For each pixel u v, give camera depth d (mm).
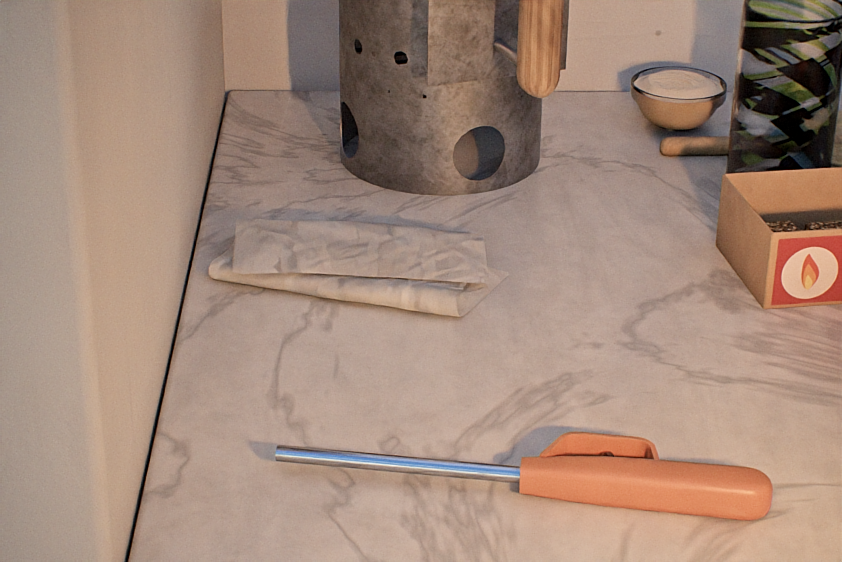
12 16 697
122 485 853
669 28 1465
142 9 929
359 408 989
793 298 1110
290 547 864
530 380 1022
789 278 1103
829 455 951
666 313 1103
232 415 979
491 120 1254
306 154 1339
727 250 1173
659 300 1120
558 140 1375
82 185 737
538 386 1015
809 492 917
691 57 1478
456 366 1036
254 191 1271
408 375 1025
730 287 1139
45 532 808
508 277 1147
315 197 1263
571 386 1016
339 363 1037
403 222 1225
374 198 1263
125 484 863
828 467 940
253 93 1462
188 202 1166
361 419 978
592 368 1036
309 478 921
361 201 1258
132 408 889
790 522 891
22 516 803
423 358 1044
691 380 1025
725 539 876
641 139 1380
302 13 1448
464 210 1246
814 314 1106
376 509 896
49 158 725
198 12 1236
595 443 928
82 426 783
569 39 1466
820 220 1203
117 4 837
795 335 1079
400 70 1234
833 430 975
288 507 896
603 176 1309
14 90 711
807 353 1058
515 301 1115
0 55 704
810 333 1082
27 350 765
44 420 781
